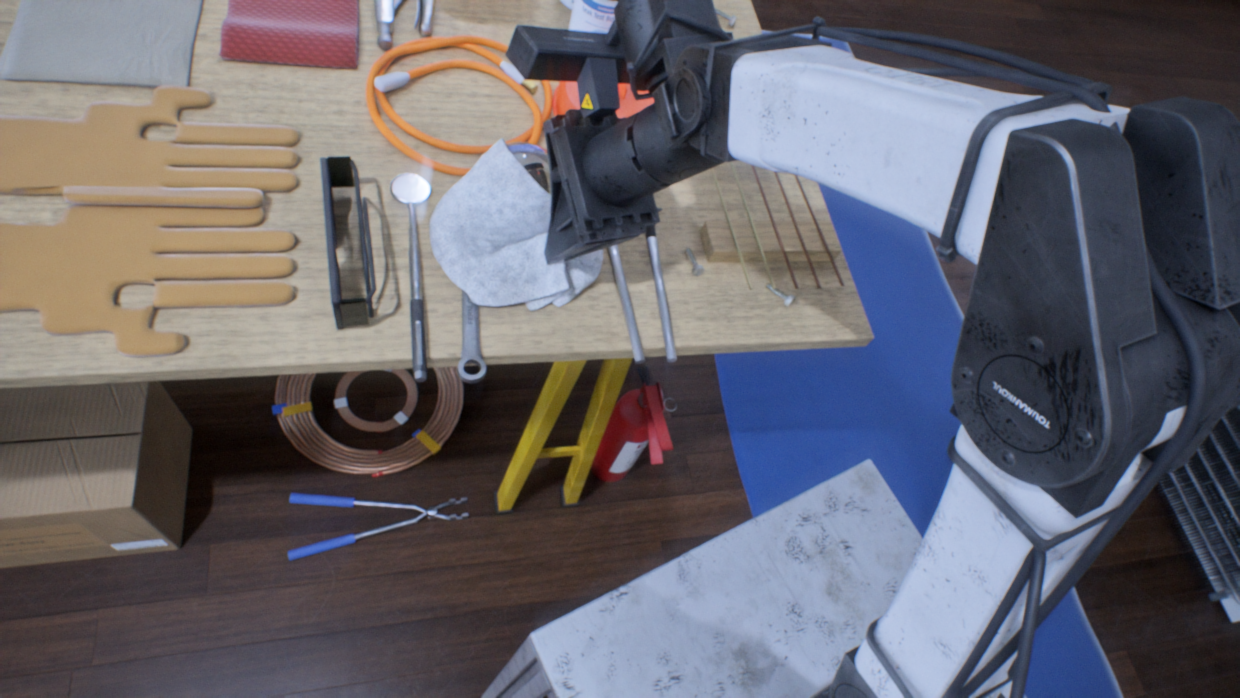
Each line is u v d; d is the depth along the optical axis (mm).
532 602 1306
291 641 1194
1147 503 1715
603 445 1338
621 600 552
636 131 509
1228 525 1611
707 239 723
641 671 532
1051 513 282
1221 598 1608
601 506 1418
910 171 313
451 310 637
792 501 623
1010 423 273
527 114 767
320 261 631
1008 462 277
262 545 1252
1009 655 329
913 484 1595
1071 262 236
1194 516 1632
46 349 546
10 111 633
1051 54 2551
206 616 1184
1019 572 295
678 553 1407
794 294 731
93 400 1074
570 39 544
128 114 650
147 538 1146
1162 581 1621
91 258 579
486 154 633
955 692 345
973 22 2537
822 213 794
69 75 657
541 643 525
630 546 1393
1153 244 274
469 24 812
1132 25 2775
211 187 634
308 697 1162
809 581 592
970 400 287
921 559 368
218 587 1207
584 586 1339
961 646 358
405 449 1372
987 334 272
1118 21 2766
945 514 345
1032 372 259
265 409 1363
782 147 382
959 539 341
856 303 744
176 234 605
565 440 1466
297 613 1215
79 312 557
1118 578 1600
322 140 692
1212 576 1624
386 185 684
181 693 1128
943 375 1759
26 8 682
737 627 562
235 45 705
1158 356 251
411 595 1267
